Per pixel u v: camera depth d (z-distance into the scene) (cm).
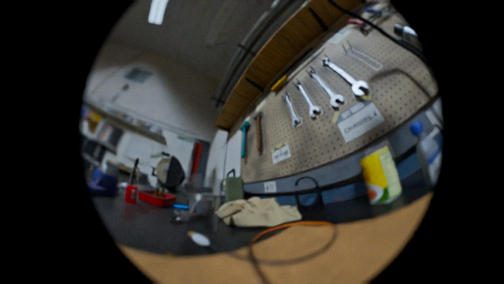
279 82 61.1
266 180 52.3
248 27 296.6
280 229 13.0
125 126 126.2
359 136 21.1
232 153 109.3
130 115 146.5
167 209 14.6
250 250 6.2
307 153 35.9
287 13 78.7
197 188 97.4
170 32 217.7
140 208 7.3
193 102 360.2
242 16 248.4
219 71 482.4
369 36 14.5
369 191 10.1
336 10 23.3
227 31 303.2
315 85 40.5
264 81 84.0
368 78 19.2
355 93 22.8
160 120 233.6
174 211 14.3
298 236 8.8
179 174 50.7
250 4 200.0
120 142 101.9
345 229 6.2
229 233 11.5
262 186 46.4
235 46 372.5
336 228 7.4
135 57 159.2
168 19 151.8
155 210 10.6
